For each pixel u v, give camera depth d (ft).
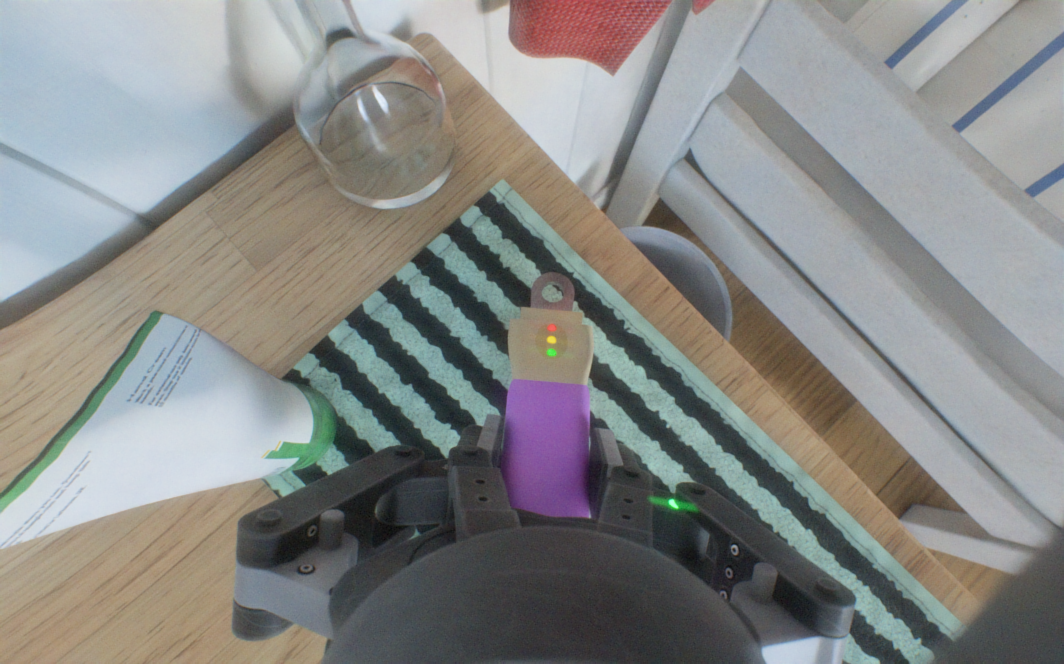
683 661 0.220
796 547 0.923
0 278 0.901
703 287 2.832
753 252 2.639
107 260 1.001
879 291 2.150
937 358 2.157
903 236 2.262
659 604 0.251
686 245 2.698
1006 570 2.829
